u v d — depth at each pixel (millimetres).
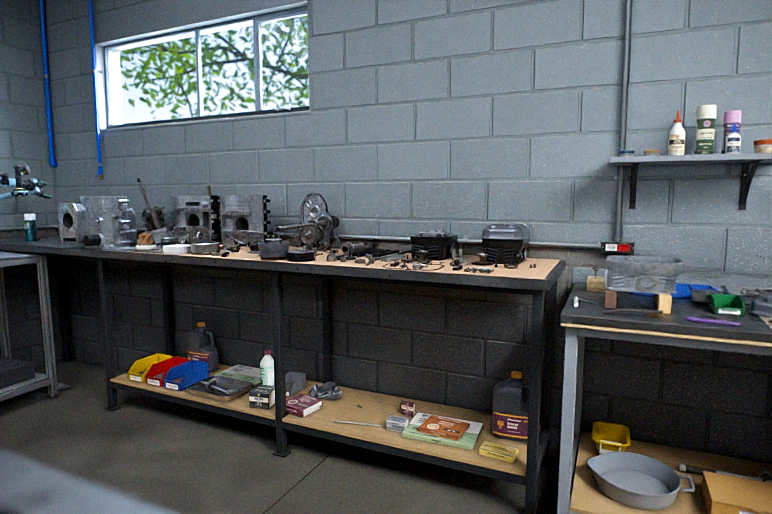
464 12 2378
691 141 2044
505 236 2127
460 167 2465
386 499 2118
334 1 2655
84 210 2798
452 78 2434
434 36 2448
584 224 2255
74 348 3931
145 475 2294
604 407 2301
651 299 1893
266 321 3082
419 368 2680
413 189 2582
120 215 2865
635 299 1894
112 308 3683
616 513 1717
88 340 3851
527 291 1883
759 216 1974
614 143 2167
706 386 2116
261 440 2634
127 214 2934
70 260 3833
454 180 2489
